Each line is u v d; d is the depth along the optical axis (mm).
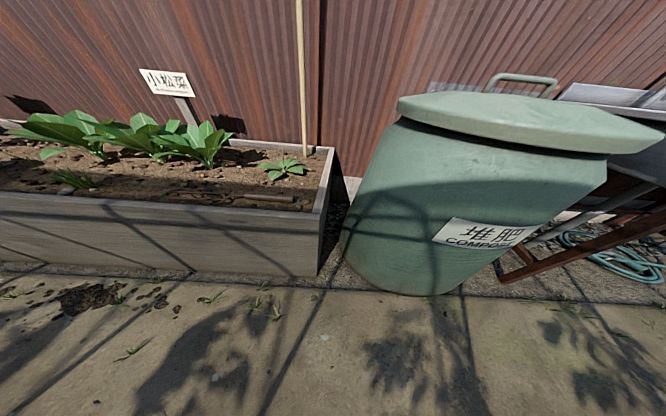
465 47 530
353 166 884
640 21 482
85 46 557
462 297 661
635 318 651
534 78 345
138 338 488
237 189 496
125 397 402
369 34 516
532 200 305
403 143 378
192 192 458
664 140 417
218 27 511
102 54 568
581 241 981
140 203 373
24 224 432
